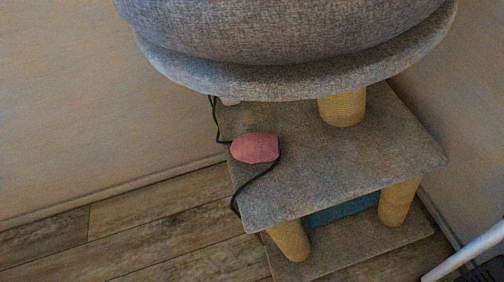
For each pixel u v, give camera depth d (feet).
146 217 3.303
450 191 2.533
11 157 2.713
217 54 0.862
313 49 0.821
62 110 2.511
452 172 2.389
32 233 3.322
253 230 1.732
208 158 3.554
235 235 3.078
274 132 2.143
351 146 2.006
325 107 2.008
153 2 0.782
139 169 3.373
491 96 1.689
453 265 2.074
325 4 0.717
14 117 2.426
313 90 0.956
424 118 2.493
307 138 2.084
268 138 1.927
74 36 2.100
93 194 3.402
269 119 2.228
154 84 2.594
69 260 3.090
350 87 0.980
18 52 2.067
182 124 3.053
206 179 3.530
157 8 0.790
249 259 2.916
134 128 2.898
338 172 1.893
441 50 1.956
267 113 2.268
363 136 2.047
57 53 2.152
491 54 1.579
